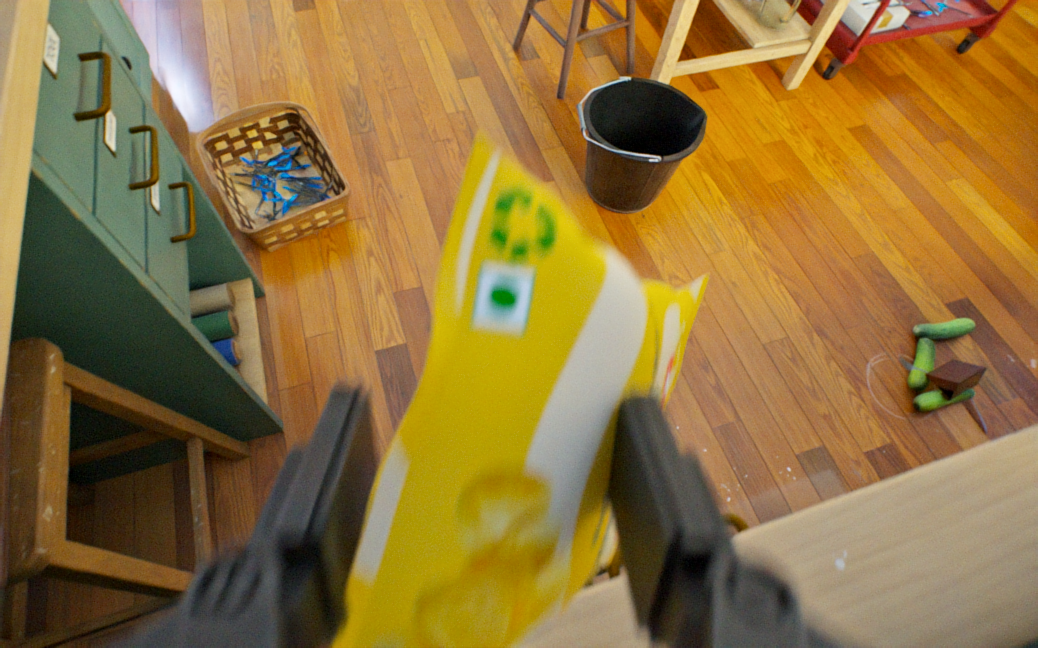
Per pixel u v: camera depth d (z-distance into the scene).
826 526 0.343
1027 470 0.366
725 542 0.092
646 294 0.142
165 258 0.830
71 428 0.980
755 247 1.603
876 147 1.834
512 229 0.098
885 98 1.962
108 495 1.190
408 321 1.433
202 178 1.643
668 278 1.535
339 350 1.384
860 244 1.625
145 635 0.076
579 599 0.317
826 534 0.340
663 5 2.188
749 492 1.252
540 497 0.110
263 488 1.211
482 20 2.088
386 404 1.319
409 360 1.378
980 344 1.472
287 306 1.440
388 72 1.917
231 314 1.265
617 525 0.118
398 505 0.102
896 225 1.668
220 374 0.980
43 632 1.062
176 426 0.964
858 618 0.318
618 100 1.574
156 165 0.786
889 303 1.526
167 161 0.953
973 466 0.366
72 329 0.762
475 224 0.096
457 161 1.722
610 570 0.436
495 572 0.109
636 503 0.103
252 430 1.219
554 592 0.123
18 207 0.475
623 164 1.438
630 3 1.756
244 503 1.194
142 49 1.753
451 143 1.759
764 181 1.735
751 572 0.081
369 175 1.677
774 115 1.891
